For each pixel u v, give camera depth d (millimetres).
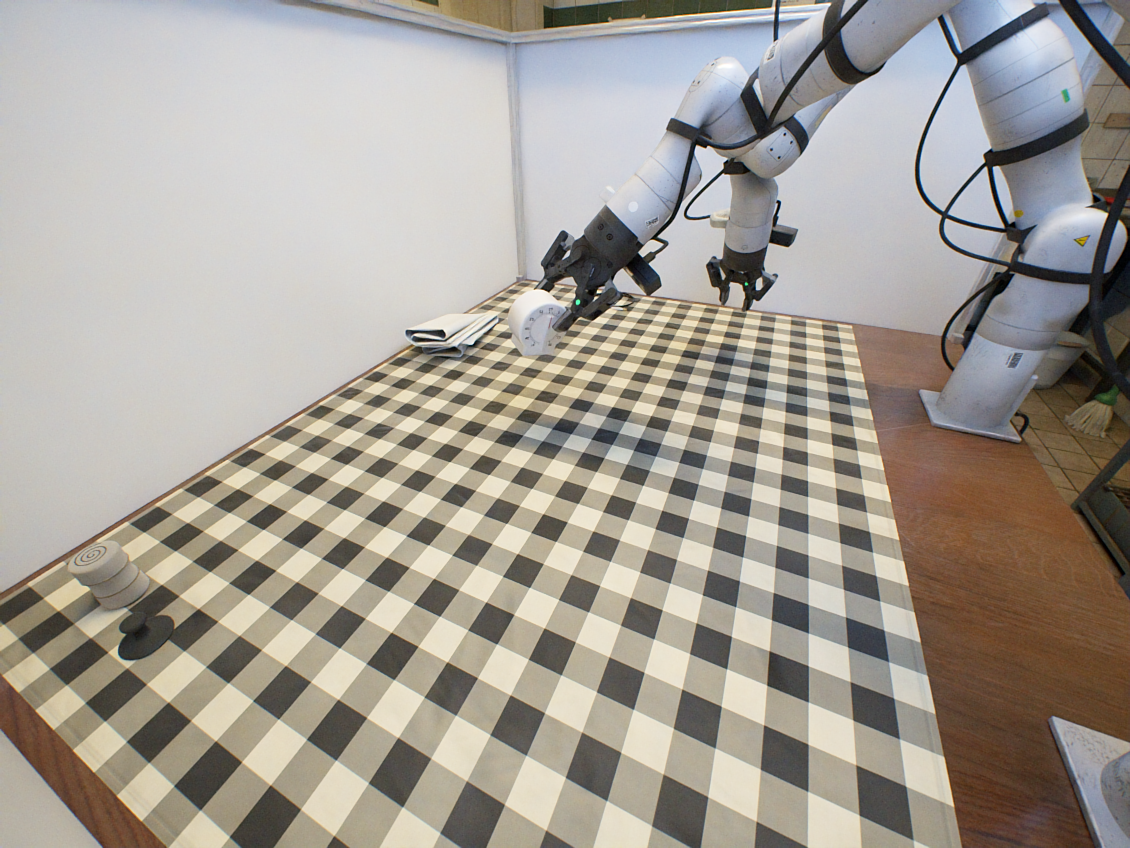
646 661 430
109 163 503
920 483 629
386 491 633
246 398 716
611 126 1110
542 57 1095
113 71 487
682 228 1163
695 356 966
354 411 807
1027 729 374
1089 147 2140
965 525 563
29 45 428
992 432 711
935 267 978
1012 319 641
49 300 485
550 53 1083
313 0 659
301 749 373
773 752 366
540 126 1182
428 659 435
